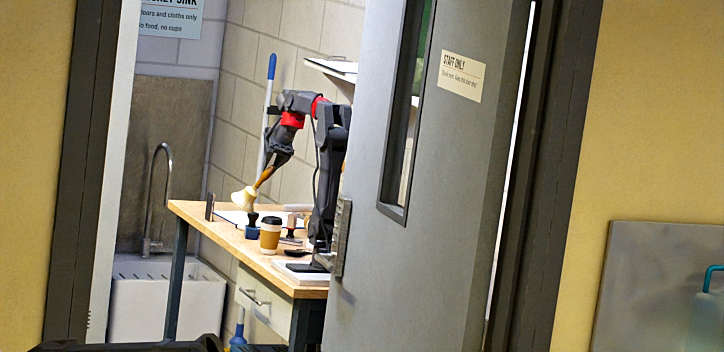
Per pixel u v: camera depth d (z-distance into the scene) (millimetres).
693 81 3467
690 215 3534
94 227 2967
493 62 3468
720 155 3535
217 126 6762
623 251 3460
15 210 2912
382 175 4054
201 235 6870
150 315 6376
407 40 4008
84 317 2994
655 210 3493
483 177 3474
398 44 4014
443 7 3759
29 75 2874
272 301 4623
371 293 4077
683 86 3459
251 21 6472
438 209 3700
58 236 2942
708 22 3452
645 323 3522
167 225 6809
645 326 3524
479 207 3483
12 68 2859
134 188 6716
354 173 4264
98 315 6234
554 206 3370
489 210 3474
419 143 3840
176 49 6679
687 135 3488
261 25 6372
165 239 6818
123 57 6072
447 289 3616
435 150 3742
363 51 4266
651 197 3482
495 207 3477
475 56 3562
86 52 2896
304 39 5977
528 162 3377
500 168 3463
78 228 2955
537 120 3361
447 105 3694
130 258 6679
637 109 3422
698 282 3559
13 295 2942
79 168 2933
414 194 3847
